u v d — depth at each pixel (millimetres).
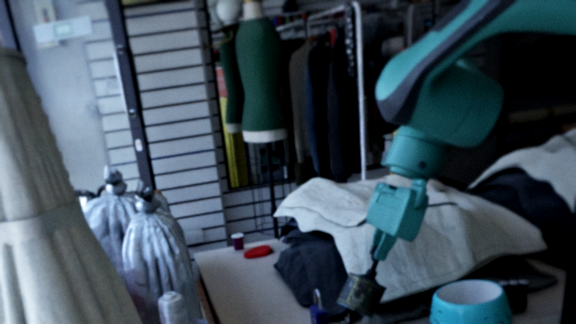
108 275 630
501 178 1492
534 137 5016
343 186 1452
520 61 4667
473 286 949
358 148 3433
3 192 530
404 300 1085
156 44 3364
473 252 1080
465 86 759
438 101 758
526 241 1125
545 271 1219
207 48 3496
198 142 3624
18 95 529
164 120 3536
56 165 564
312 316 1065
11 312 549
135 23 3302
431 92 749
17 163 527
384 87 776
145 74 3416
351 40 2865
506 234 1123
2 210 536
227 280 1417
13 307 548
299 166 3743
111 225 1288
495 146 4981
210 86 3583
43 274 541
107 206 1309
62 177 570
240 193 3881
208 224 3842
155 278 1040
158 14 3319
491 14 636
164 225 1090
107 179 1332
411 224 845
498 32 652
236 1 3264
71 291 560
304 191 1434
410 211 842
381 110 800
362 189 1407
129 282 1073
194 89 3498
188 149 3629
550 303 1078
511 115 4656
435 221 1115
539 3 607
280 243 1644
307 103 3206
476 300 959
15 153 525
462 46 681
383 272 1078
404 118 781
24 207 534
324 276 1174
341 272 1163
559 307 1058
